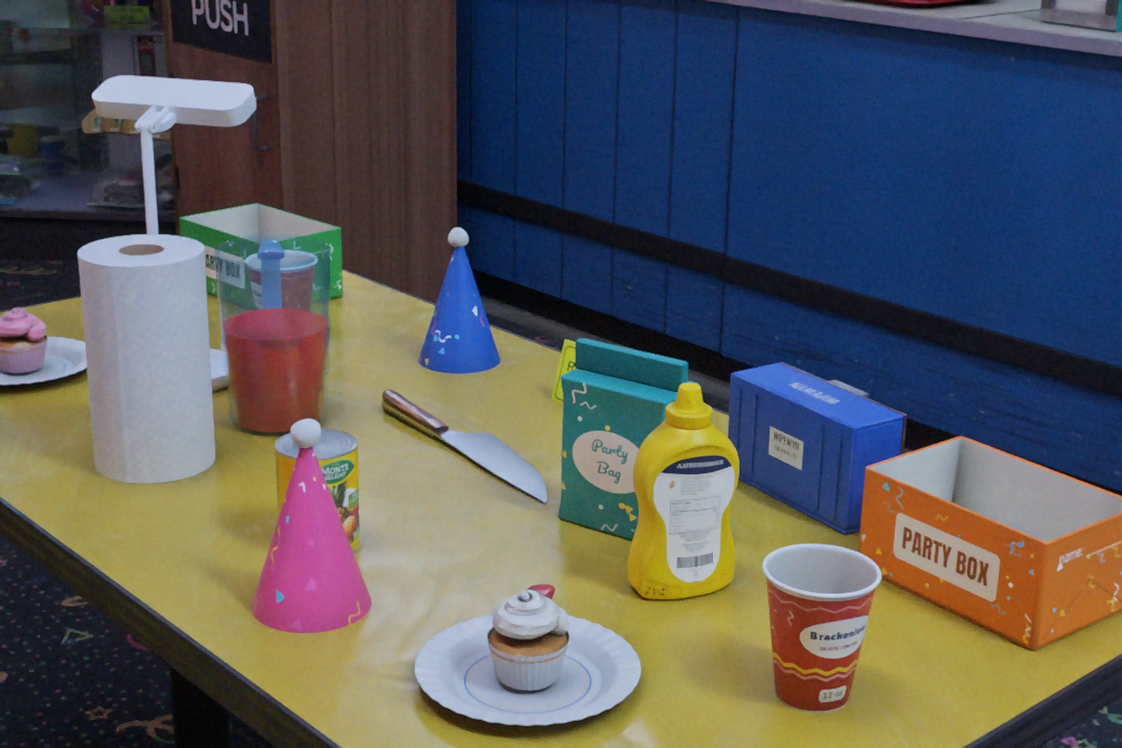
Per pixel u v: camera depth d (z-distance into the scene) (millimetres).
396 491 1665
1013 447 3509
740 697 1292
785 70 3770
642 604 1439
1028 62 3292
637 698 1288
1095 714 2698
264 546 1537
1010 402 3491
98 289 1613
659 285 4247
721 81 3940
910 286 3627
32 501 1625
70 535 1552
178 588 1452
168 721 2627
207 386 1693
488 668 1327
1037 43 3232
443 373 2010
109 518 1590
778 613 1253
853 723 1258
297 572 1378
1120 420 3301
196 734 2225
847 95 3651
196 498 1639
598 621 1408
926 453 1534
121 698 2691
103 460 1680
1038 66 3277
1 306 4732
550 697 1285
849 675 1268
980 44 3367
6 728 2599
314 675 1313
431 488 1674
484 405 1906
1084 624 1409
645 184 4210
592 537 1569
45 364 2013
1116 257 3233
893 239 3636
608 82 4236
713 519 1437
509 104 4553
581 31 4273
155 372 1636
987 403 3536
